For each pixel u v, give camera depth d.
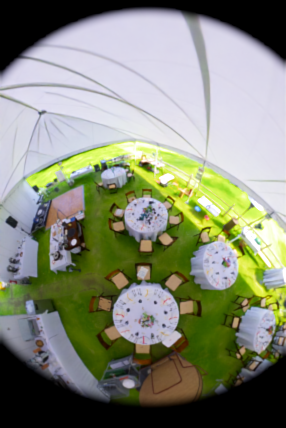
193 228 3.518
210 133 0.764
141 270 2.060
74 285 1.712
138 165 7.553
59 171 4.375
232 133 0.470
